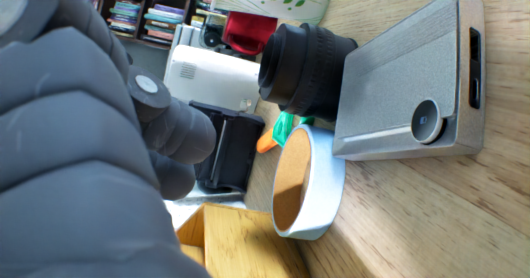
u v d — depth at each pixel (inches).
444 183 5.24
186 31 37.02
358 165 8.30
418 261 5.37
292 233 9.16
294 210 11.32
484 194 4.33
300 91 9.19
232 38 22.54
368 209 7.40
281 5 12.74
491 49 4.64
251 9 12.99
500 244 3.82
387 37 6.86
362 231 7.41
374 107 6.91
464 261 4.37
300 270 9.54
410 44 5.97
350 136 7.90
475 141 4.51
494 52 4.57
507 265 3.60
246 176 20.64
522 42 4.01
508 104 4.18
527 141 3.75
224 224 11.20
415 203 5.87
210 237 10.11
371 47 7.51
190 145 3.17
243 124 19.71
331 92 9.34
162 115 2.99
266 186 16.24
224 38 22.69
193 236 12.59
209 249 9.43
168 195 3.71
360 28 9.69
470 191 4.62
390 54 6.64
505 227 3.81
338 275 7.91
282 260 9.85
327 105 9.62
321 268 8.88
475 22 4.76
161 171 3.59
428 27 5.48
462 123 4.47
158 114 2.95
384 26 8.29
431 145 4.99
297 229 8.98
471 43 4.92
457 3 4.81
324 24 12.94
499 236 3.87
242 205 19.80
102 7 77.76
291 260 9.97
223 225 11.11
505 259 3.66
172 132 3.07
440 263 4.84
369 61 7.49
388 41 6.79
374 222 7.04
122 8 79.55
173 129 3.07
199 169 19.79
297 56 9.05
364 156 7.33
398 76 6.22
